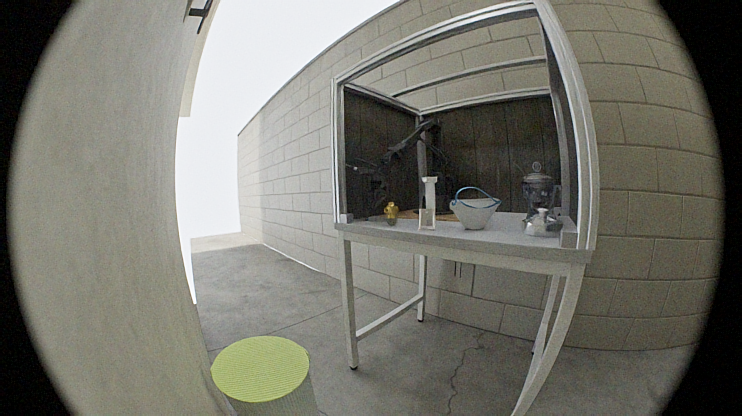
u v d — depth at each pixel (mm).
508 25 828
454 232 596
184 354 334
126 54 95
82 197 68
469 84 1110
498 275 1107
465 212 602
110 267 110
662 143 308
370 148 1028
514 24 799
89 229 78
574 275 323
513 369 760
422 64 1309
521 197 924
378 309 1595
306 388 534
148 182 334
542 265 381
